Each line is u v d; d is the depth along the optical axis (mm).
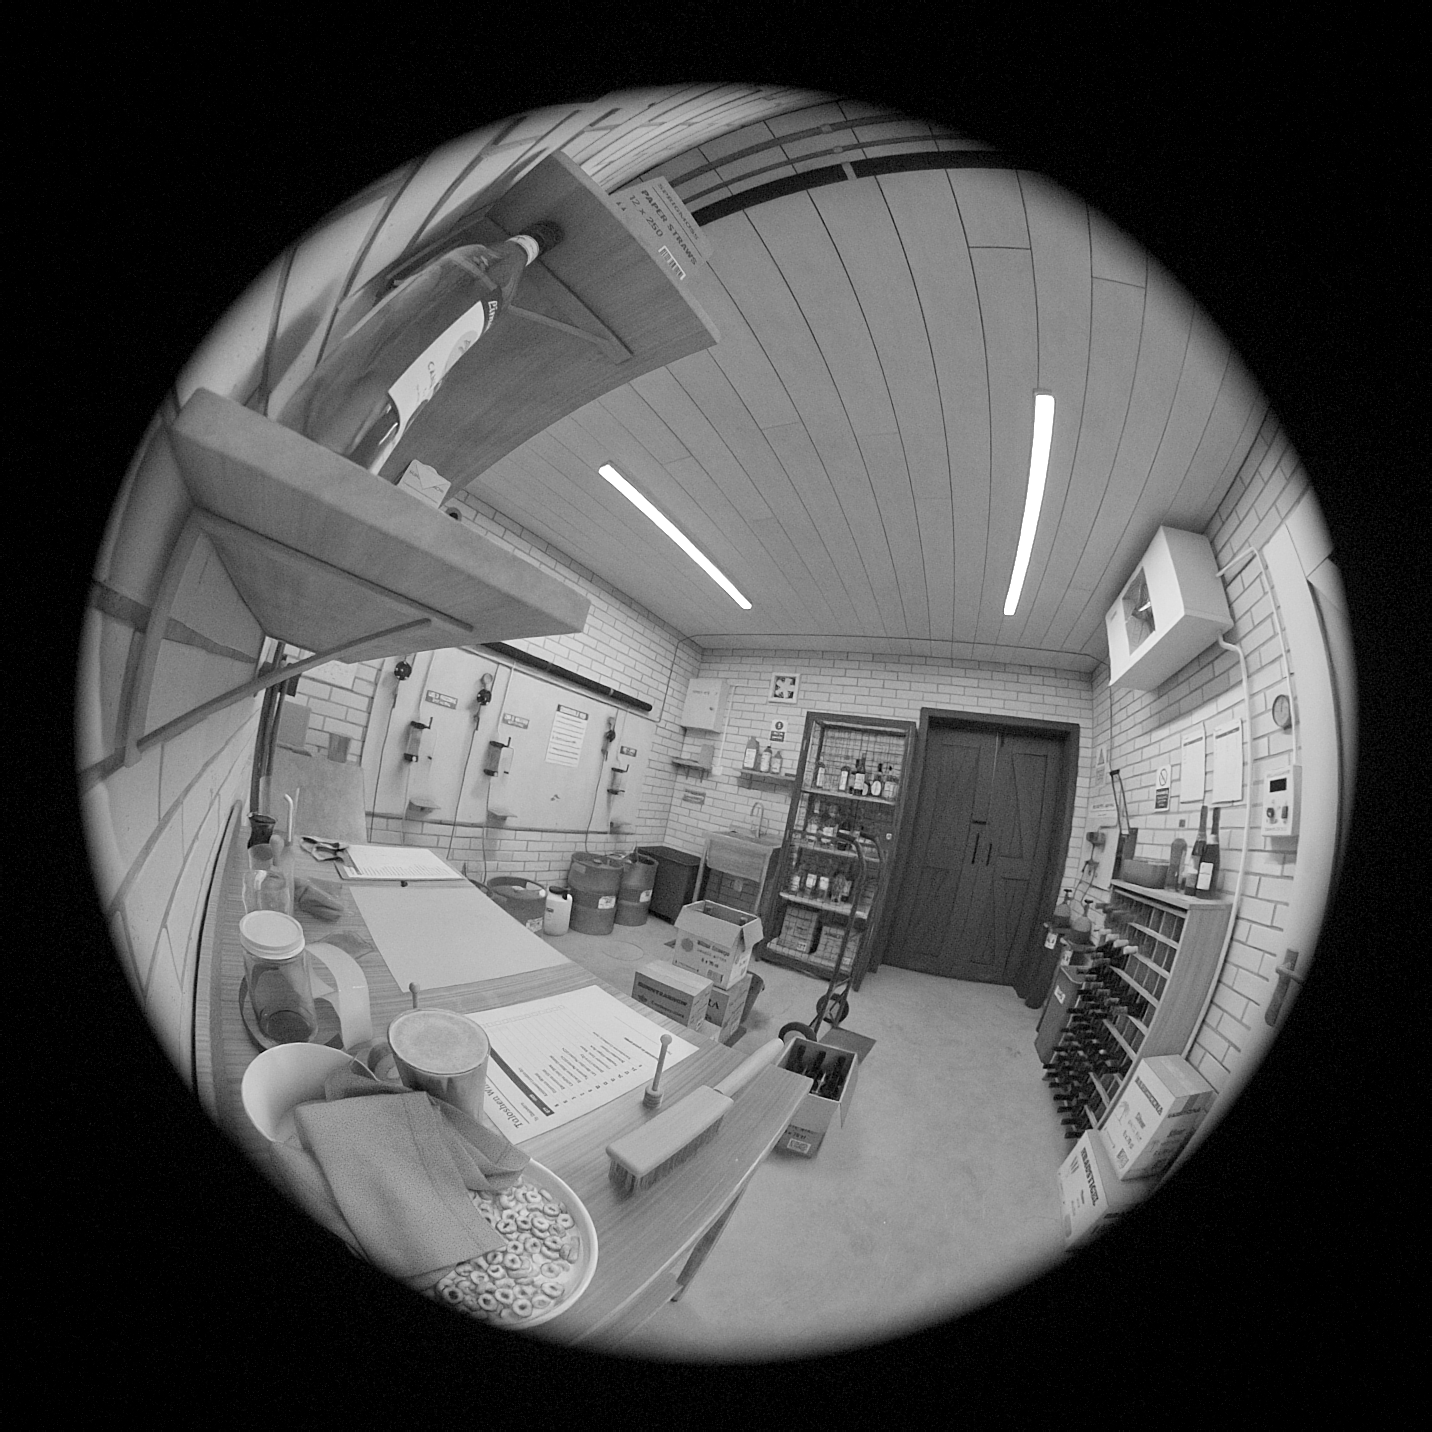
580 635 2758
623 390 1131
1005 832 2593
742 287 671
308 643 493
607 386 352
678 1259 114
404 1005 320
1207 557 654
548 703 2566
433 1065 168
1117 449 690
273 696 567
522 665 2356
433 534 136
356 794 1247
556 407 386
